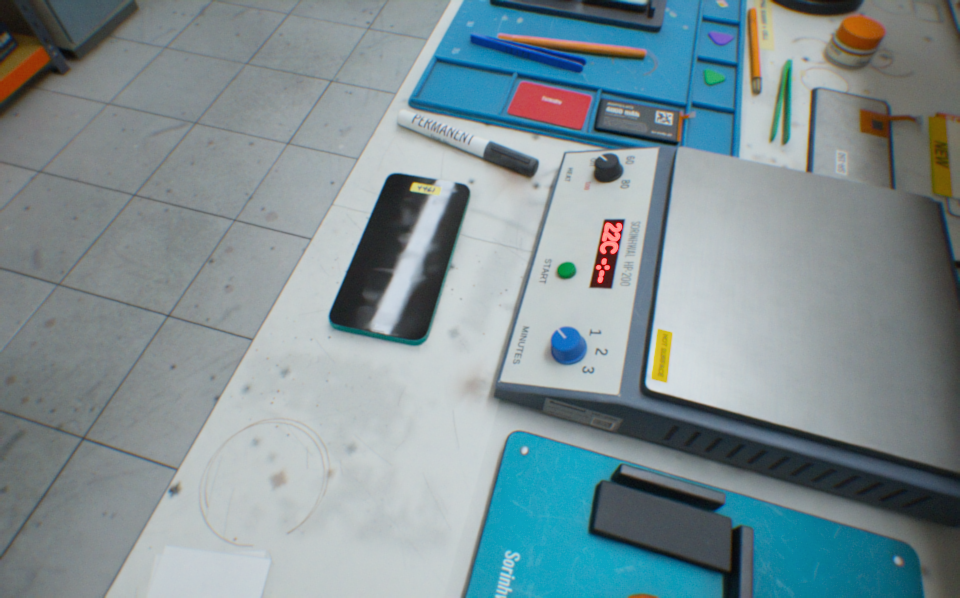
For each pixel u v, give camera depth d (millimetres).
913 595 298
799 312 345
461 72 555
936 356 329
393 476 341
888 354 329
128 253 1410
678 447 344
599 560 306
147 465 1120
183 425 1166
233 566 308
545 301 380
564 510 320
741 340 334
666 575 302
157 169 1573
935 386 318
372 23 1976
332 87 1779
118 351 1259
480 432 357
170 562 310
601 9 607
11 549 1034
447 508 331
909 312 346
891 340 335
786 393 315
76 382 1217
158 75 1805
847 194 399
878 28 550
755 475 344
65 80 1787
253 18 1986
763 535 314
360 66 1839
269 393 370
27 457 1127
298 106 1726
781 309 346
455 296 413
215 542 320
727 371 322
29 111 1703
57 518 1064
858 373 322
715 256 368
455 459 347
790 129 518
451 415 363
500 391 354
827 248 372
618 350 340
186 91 1761
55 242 1427
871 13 626
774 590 299
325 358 385
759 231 380
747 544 296
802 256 369
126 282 1362
